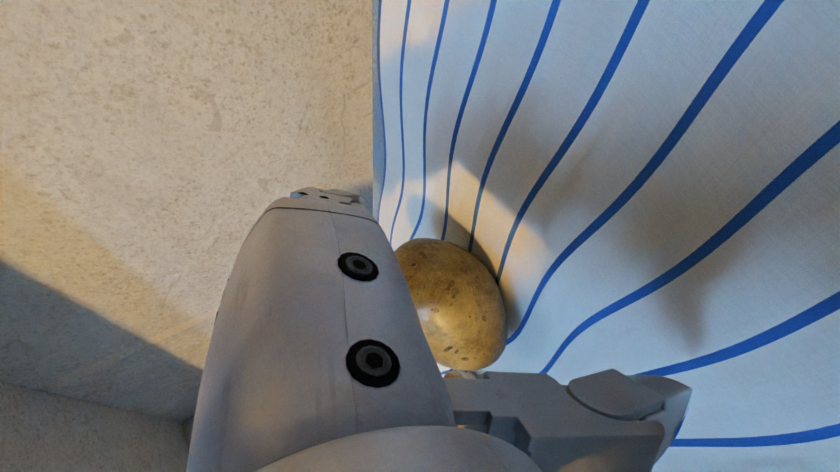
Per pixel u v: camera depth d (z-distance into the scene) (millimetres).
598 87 121
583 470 70
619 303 153
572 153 142
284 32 321
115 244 388
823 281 91
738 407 125
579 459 69
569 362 203
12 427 424
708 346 126
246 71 328
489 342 204
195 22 278
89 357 503
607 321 164
